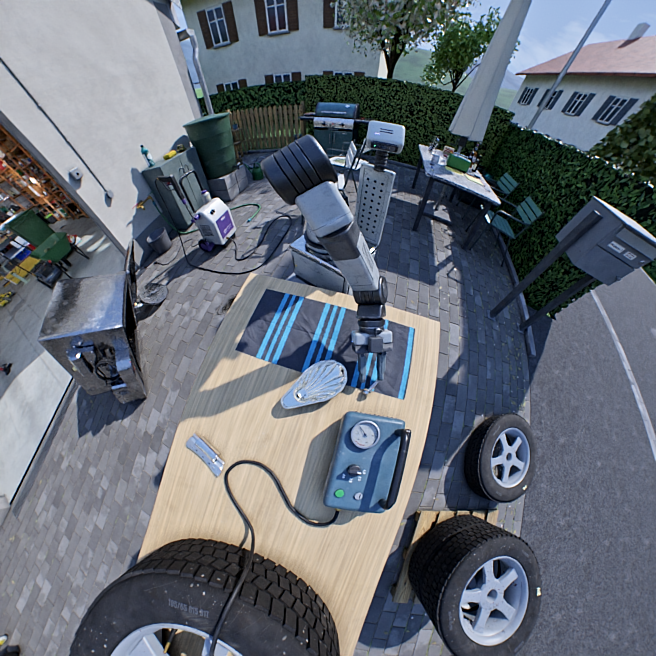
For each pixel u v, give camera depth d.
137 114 0.985
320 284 0.803
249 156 3.386
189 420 0.512
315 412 0.541
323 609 0.254
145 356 1.376
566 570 0.574
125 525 0.767
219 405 0.539
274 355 0.608
